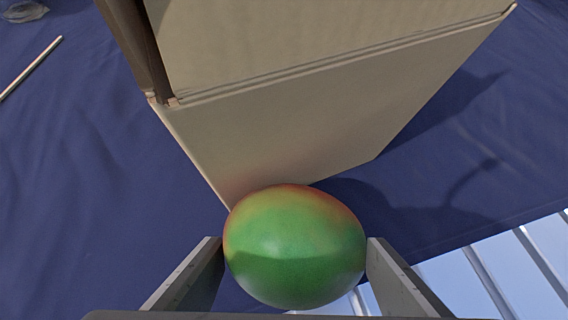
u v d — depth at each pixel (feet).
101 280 0.490
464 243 0.556
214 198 0.580
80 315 0.461
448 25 0.248
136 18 0.202
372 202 0.593
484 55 0.872
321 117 0.311
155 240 0.530
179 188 0.588
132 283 0.490
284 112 0.267
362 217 0.574
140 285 0.489
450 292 0.509
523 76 0.829
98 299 0.475
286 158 0.383
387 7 0.200
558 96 0.791
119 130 0.658
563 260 0.550
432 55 0.288
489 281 0.535
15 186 0.573
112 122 0.669
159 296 0.230
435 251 0.545
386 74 0.283
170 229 0.542
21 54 0.776
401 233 0.560
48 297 0.473
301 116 0.289
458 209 0.594
